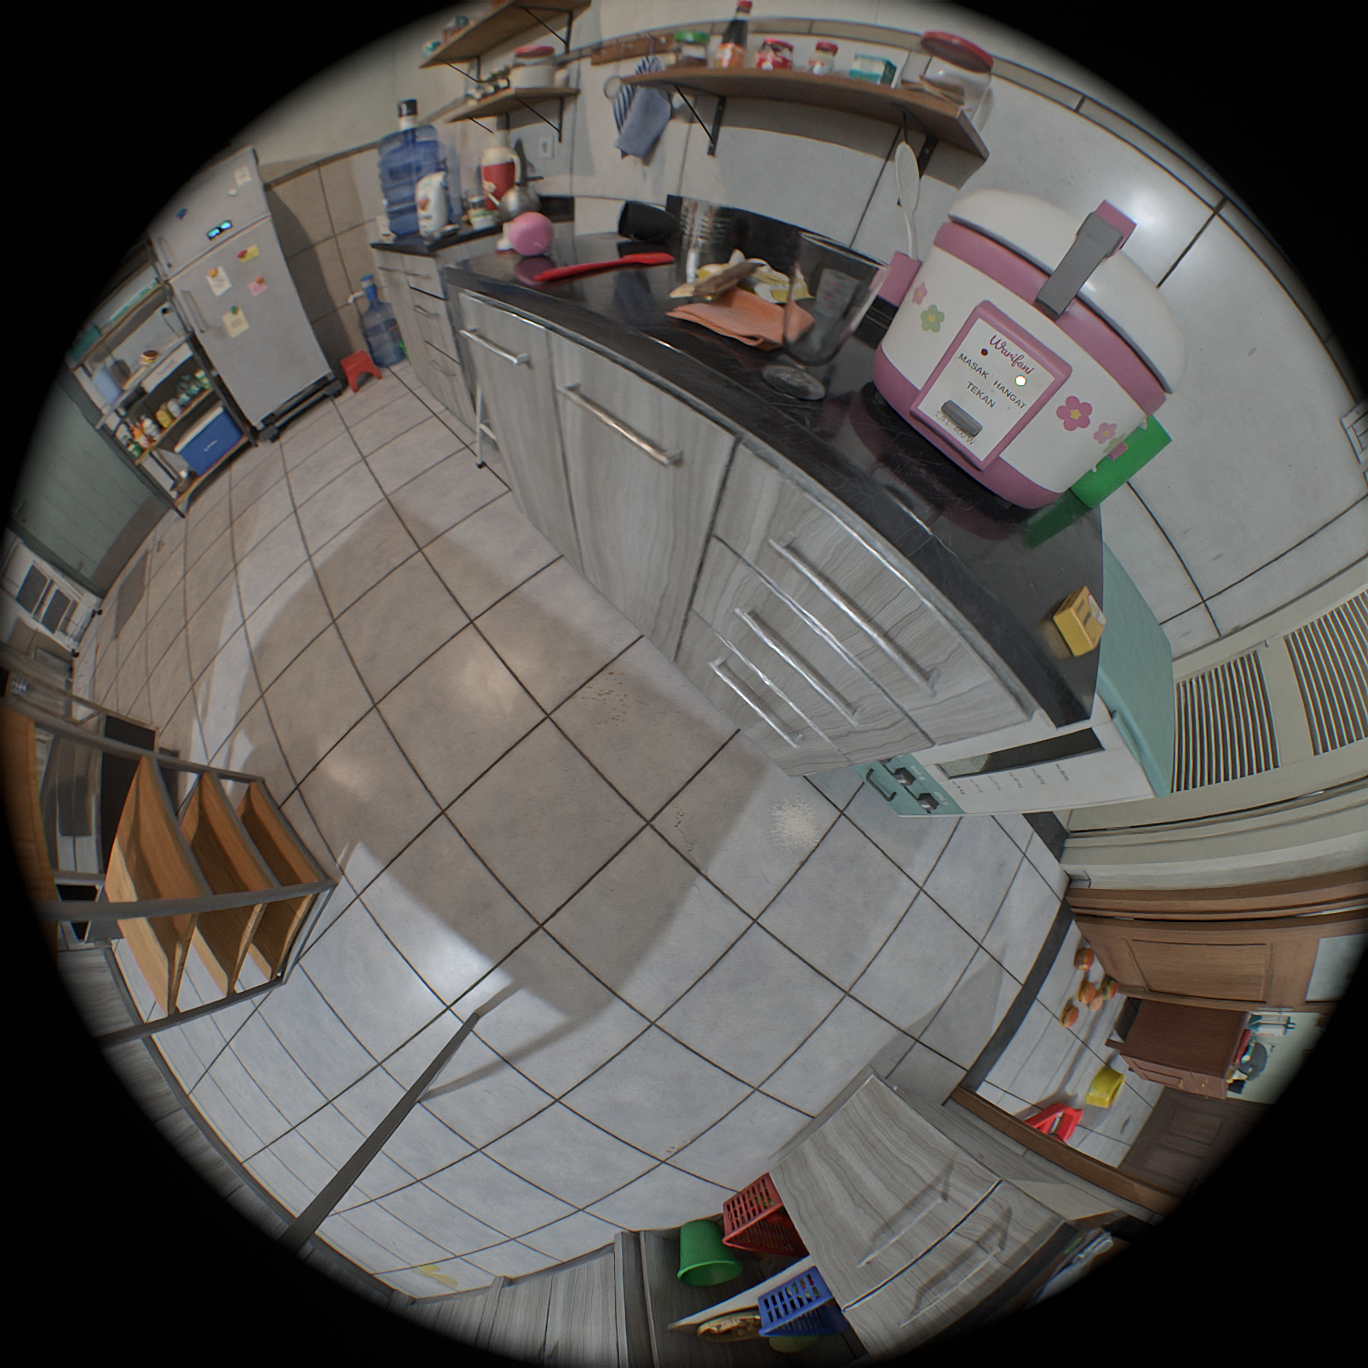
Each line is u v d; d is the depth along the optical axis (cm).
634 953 80.8
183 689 67.1
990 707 34.7
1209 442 21.5
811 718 66.1
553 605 109.1
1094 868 92.6
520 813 88.0
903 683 43.0
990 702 34.3
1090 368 14.3
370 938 66.1
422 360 106.4
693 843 93.4
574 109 29.6
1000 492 28.2
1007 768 58.7
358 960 62.5
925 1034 80.2
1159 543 39.2
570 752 95.8
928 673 37.9
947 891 98.9
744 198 44.5
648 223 44.5
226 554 88.3
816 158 30.2
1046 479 24.6
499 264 37.7
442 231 46.5
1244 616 27.9
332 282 88.7
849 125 21.1
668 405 38.5
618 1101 63.2
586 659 105.3
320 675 86.6
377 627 95.8
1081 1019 83.1
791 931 88.8
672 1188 50.7
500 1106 55.4
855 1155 44.9
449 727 91.4
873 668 45.5
